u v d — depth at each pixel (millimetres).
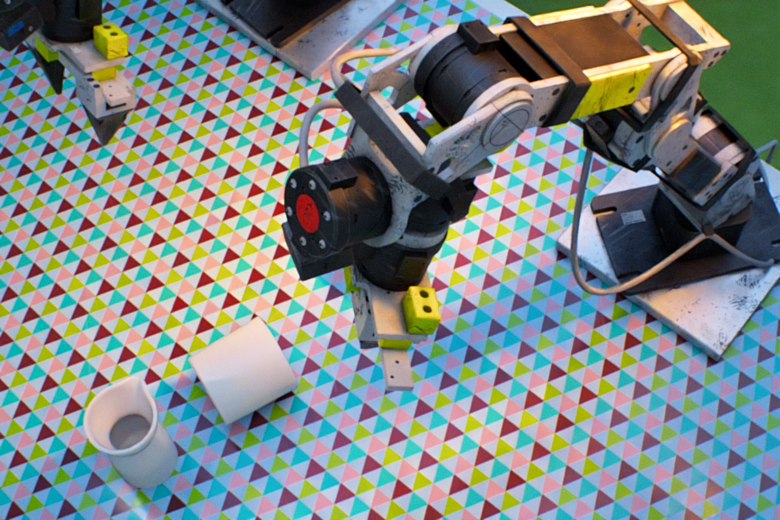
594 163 1308
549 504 1103
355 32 1399
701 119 1084
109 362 1198
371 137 712
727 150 1063
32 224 1292
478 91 700
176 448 1140
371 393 1171
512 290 1227
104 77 970
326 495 1116
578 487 1111
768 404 1147
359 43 1413
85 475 1133
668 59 800
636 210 1241
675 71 803
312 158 1325
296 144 1336
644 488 1107
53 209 1302
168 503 1116
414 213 781
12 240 1282
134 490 1124
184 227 1282
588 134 952
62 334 1217
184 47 1421
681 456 1123
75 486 1127
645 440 1133
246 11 1411
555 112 751
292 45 1392
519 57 745
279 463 1135
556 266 1240
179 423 1160
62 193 1313
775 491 1099
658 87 811
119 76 981
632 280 1086
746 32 2393
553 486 1113
